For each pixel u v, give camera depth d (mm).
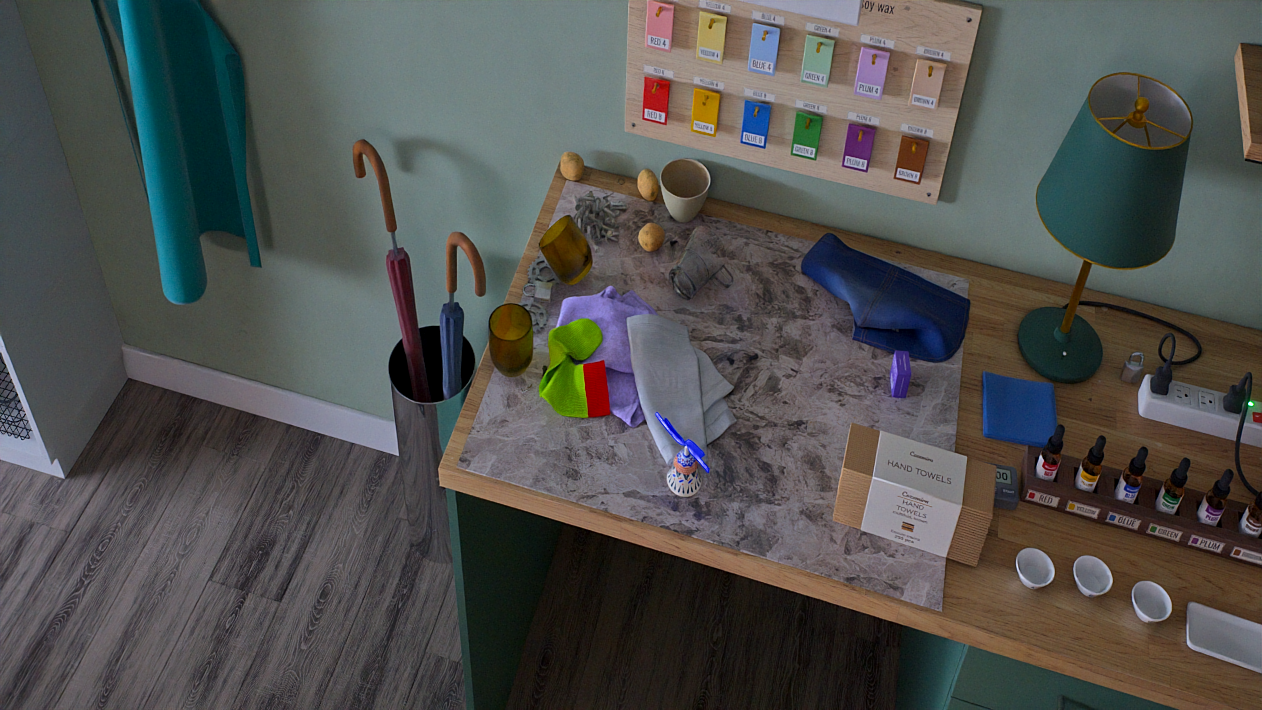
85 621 2887
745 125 2264
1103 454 1954
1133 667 1843
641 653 2880
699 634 2915
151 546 3011
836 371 2162
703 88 2263
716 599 2973
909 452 1915
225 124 2593
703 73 2244
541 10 2283
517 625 2761
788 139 2277
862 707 2820
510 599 2643
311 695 2792
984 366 2185
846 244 2358
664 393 2093
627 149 2416
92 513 3062
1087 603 1904
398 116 2532
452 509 2106
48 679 2799
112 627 2879
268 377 3171
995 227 2287
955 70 2103
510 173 2537
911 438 2079
